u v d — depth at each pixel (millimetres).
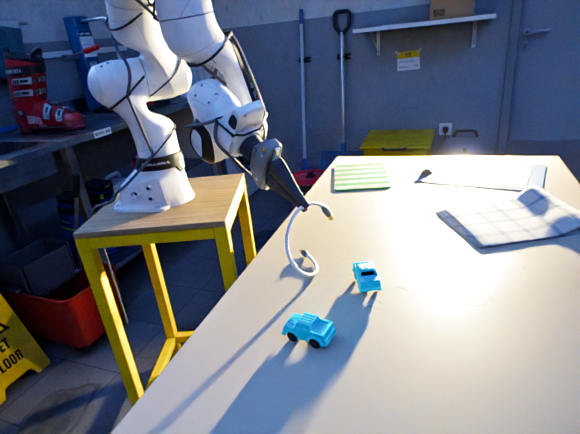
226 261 1075
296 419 504
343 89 2981
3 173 1540
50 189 2325
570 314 627
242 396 544
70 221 2062
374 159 1445
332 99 3128
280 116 3336
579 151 2900
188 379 581
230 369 591
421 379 541
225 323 688
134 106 1041
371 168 1342
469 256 804
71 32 2250
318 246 901
